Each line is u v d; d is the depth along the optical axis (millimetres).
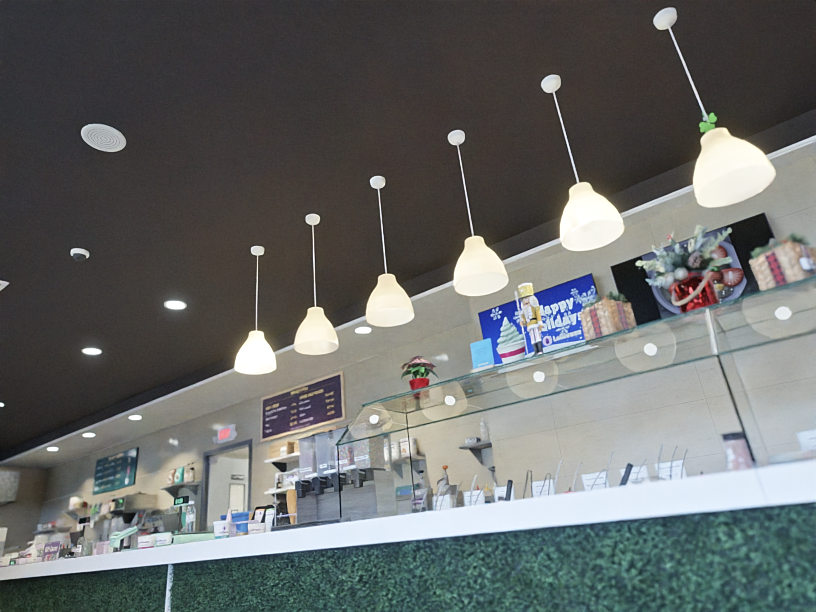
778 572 1535
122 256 4049
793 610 1511
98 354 5858
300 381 6822
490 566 2078
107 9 2246
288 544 2645
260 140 3047
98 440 8879
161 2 2240
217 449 7485
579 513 1851
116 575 3621
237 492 13402
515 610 1951
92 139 2909
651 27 2587
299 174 3356
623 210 3815
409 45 2552
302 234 4003
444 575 2186
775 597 1530
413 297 4782
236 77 2628
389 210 3819
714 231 3465
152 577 3398
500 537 2076
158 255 4085
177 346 5860
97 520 8525
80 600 3825
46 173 3131
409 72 2700
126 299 4710
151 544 3495
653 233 3821
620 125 3217
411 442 5332
